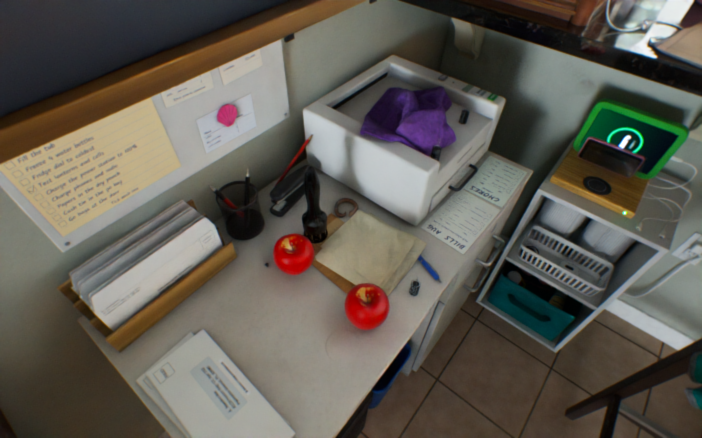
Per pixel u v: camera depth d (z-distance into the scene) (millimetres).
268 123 834
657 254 963
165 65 293
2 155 240
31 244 574
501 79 1294
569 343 1461
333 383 620
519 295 1400
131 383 612
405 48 1148
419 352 1186
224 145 766
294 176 861
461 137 851
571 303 1509
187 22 308
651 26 815
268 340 665
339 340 668
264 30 349
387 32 1032
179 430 570
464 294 1264
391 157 754
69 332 706
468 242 819
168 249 628
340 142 830
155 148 647
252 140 832
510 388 1345
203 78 653
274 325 683
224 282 739
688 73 697
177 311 696
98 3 253
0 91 234
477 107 910
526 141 1366
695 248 1186
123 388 906
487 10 855
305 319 693
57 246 600
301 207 874
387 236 810
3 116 243
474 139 859
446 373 1373
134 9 272
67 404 791
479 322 1508
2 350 621
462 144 835
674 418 1295
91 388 823
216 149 755
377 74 971
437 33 1261
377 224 829
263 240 809
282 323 686
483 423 1268
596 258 1229
